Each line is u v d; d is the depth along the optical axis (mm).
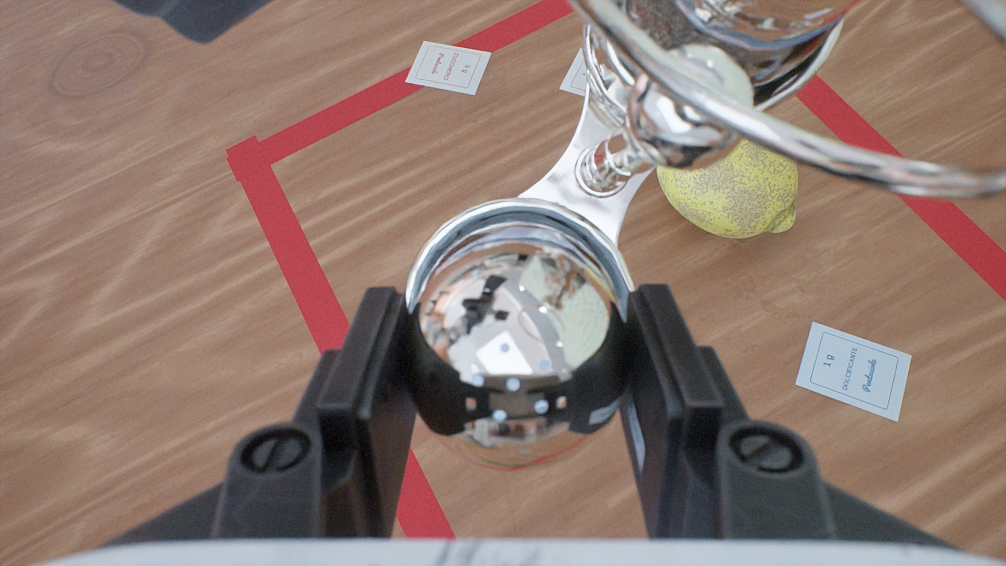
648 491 107
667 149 89
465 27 550
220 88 546
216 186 505
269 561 53
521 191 479
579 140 197
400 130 512
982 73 486
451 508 392
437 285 112
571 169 198
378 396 100
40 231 502
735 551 53
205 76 553
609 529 380
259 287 465
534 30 542
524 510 388
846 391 398
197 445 422
